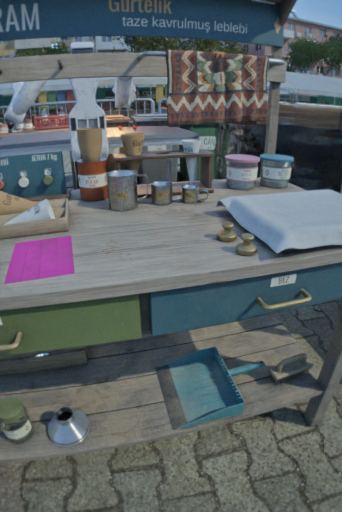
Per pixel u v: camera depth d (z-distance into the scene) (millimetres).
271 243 607
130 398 900
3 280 518
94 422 818
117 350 1091
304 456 881
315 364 1251
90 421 820
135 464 880
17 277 527
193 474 850
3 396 878
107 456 902
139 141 913
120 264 575
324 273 649
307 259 599
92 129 854
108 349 1095
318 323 1500
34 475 824
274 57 1042
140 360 1048
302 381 942
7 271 546
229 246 643
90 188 914
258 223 664
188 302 586
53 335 544
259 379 967
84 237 687
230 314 626
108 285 512
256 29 976
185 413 847
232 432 984
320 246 630
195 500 775
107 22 866
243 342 1125
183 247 640
